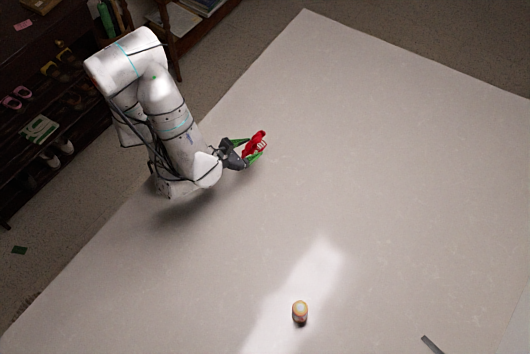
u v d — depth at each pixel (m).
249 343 1.667
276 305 1.728
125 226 1.904
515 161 1.993
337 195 1.941
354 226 1.871
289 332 1.680
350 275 1.774
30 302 2.504
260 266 1.803
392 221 1.877
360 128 2.102
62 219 2.736
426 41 3.325
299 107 2.171
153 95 1.332
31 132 2.674
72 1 2.351
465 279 1.754
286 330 1.684
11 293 2.531
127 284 1.786
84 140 2.904
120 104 1.426
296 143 2.074
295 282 1.768
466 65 3.205
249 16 3.508
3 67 2.183
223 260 1.819
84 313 1.738
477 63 3.210
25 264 2.609
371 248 1.824
